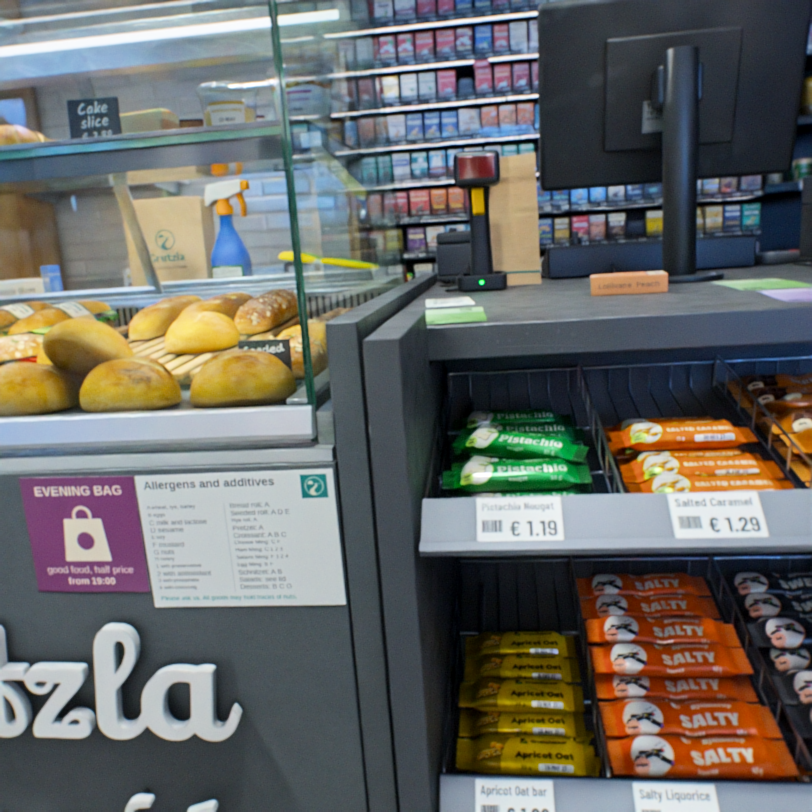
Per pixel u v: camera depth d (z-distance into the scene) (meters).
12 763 0.770
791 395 0.692
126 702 0.736
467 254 1.329
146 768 0.751
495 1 2.574
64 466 0.691
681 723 0.656
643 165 1.090
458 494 0.647
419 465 0.577
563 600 0.925
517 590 0.904
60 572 0.711
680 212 0.993
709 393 0.847
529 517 0.537
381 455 0.508
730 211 2.634
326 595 0.683
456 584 0.856
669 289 0.903
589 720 0.957
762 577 0.857
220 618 0.702
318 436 0.671
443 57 2.625
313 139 0.829
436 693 0.632
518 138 2.736
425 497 0.579
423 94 2.669
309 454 0.660
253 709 0.721
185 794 0.753
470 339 0.683
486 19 2.620
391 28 2.635
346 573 0.681
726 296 0.772
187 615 0.706
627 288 0.873
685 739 0.640
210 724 0.710
